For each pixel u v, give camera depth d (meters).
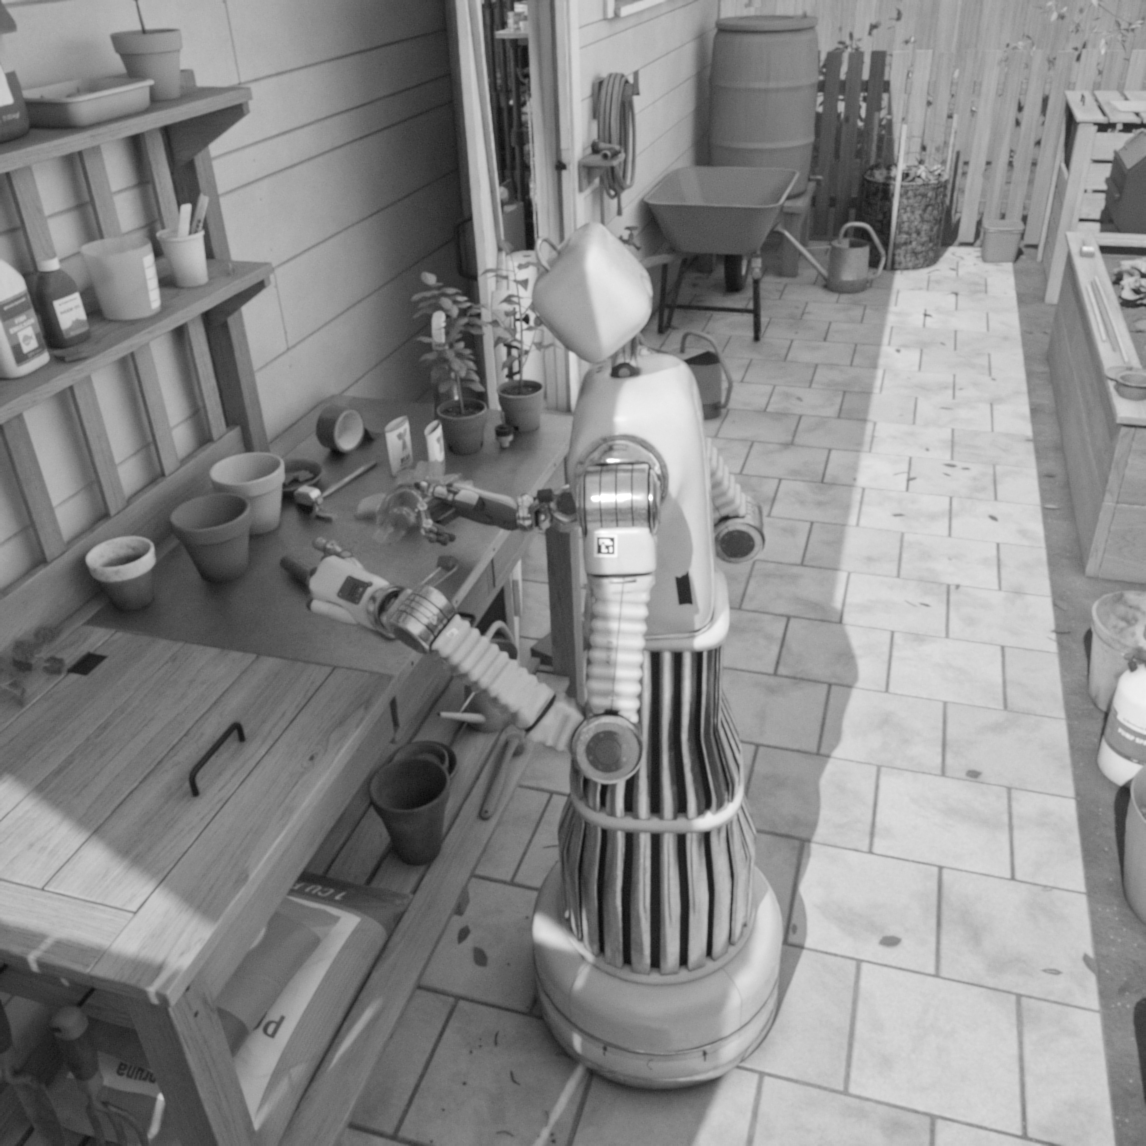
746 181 5.554
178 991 1.154
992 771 2.644
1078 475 3.723
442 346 2.139
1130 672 2.524
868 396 4.641
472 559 1.871
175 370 2.015
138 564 1.719
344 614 1.467
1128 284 4.088
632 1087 1.971
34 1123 1.363
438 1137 1.903
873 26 7.397
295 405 2.430
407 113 2.768
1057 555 3.493
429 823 2.078
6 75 1.378
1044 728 2.773
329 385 2.563
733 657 3.078
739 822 1.826
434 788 2.165
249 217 2.177
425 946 1.986
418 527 1.974
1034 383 4.707
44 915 1.230
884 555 3.522
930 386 4.712
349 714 1.520
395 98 2.697
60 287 1.549
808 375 4.866
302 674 1.604
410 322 2.935
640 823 1.723
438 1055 2.040
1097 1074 1.963
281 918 1.824
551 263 1.385
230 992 1.692
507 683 1.392
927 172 6.037
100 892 1.256
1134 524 3.245
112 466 1.821
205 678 1.604
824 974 2.164
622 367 1.462
